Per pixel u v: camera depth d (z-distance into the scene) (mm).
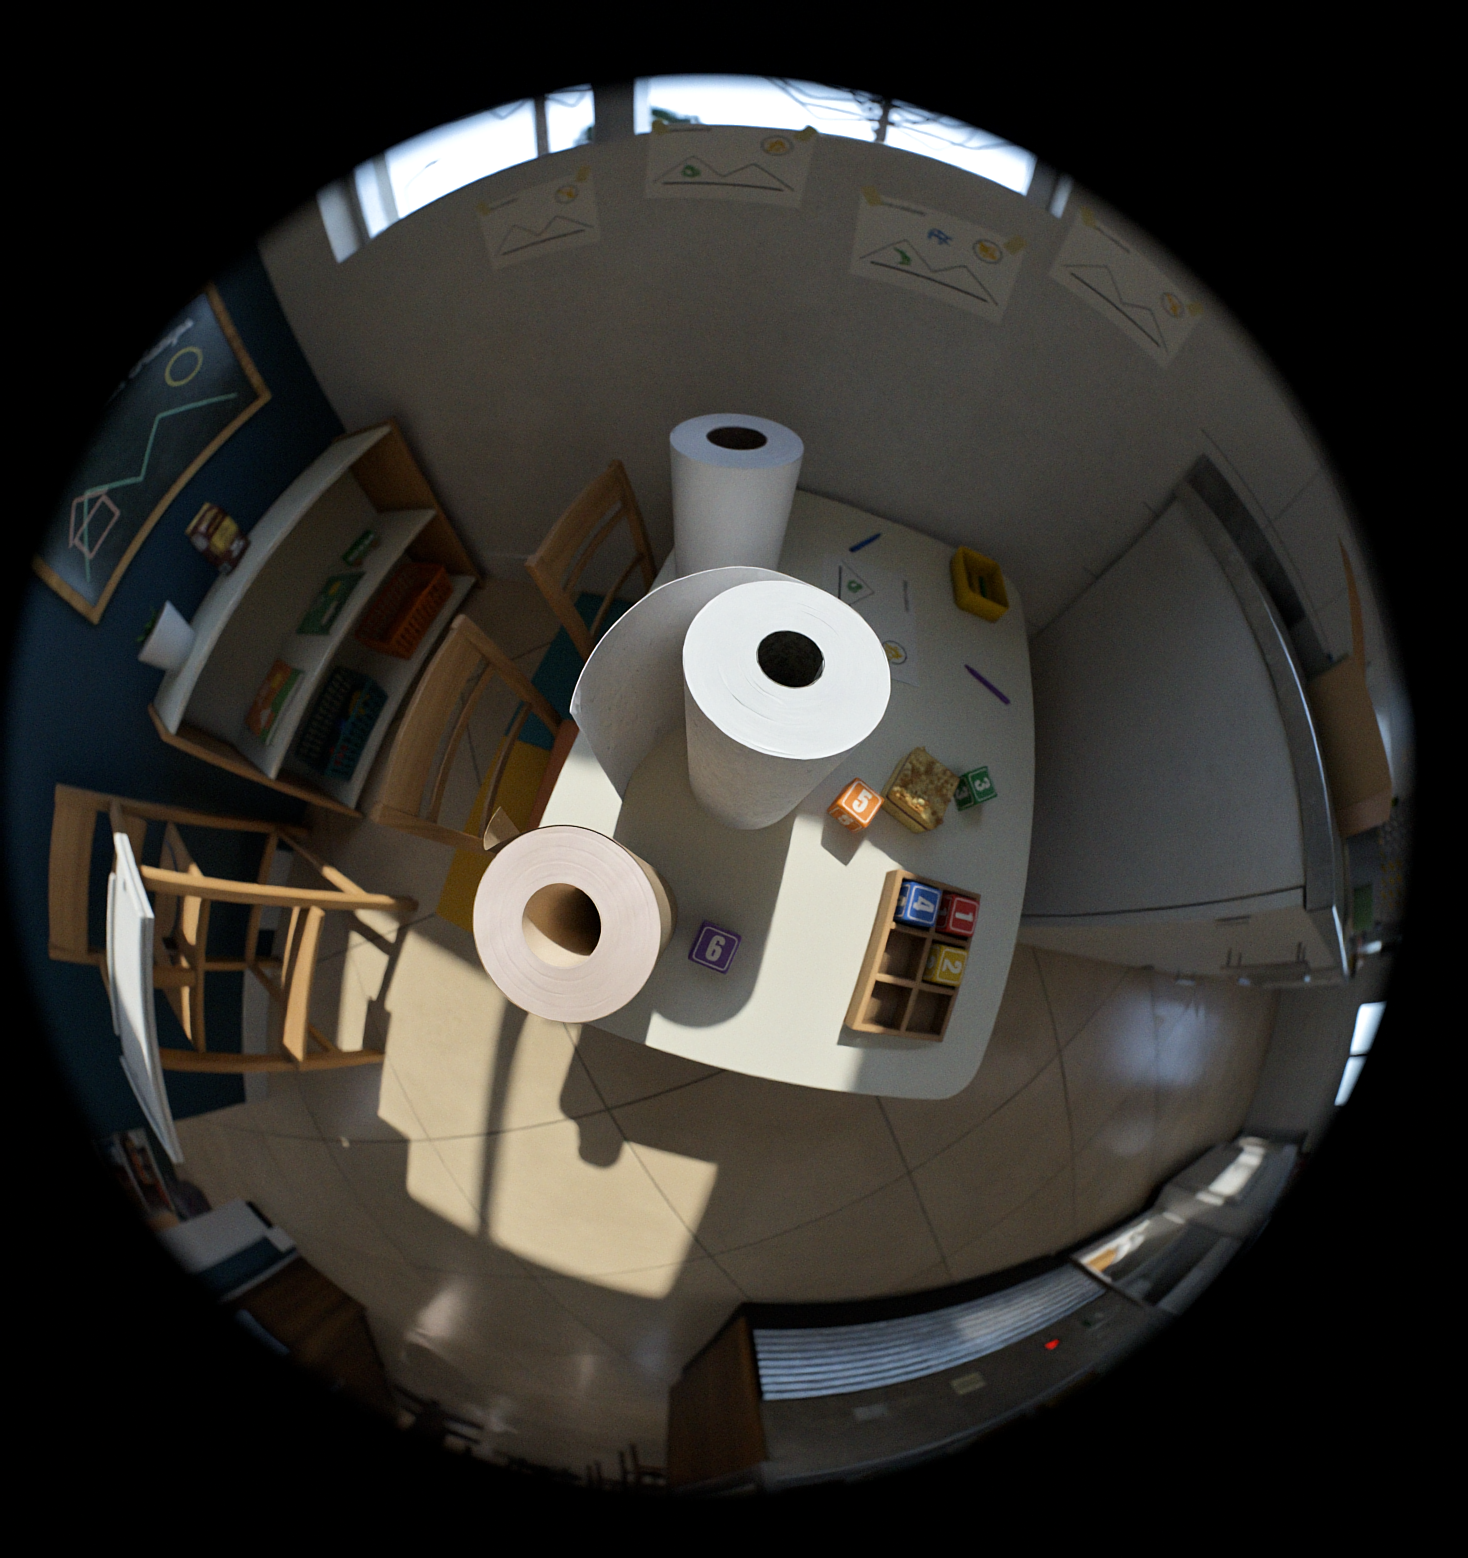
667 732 447
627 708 326
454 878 880
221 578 371
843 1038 369
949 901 372
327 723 917
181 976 228
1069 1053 759
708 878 414
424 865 890
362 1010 766
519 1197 646
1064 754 545
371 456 569
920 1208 641
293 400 298
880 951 368
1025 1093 735
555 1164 692
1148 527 309
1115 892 359
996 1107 730
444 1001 799
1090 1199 523
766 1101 766
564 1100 750
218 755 412
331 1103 654
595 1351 395
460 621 408
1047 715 613
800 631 233
